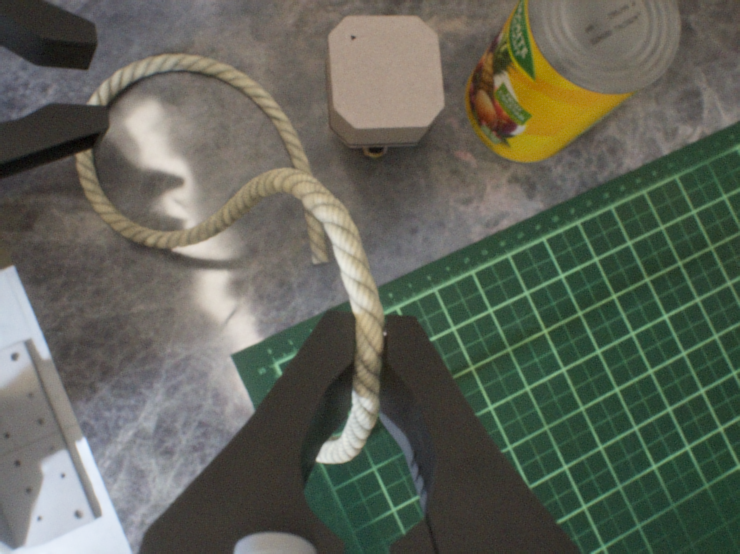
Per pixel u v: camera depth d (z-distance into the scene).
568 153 0.383
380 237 0.358
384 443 0.341
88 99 0.342
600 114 0.307
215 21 0.359
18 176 0.331
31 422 0.623
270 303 0.343
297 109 0.360
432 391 0.162
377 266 0.355
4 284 0.644
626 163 0.388
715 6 0.413
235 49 0.358
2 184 0.329
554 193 0.378
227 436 0.331
